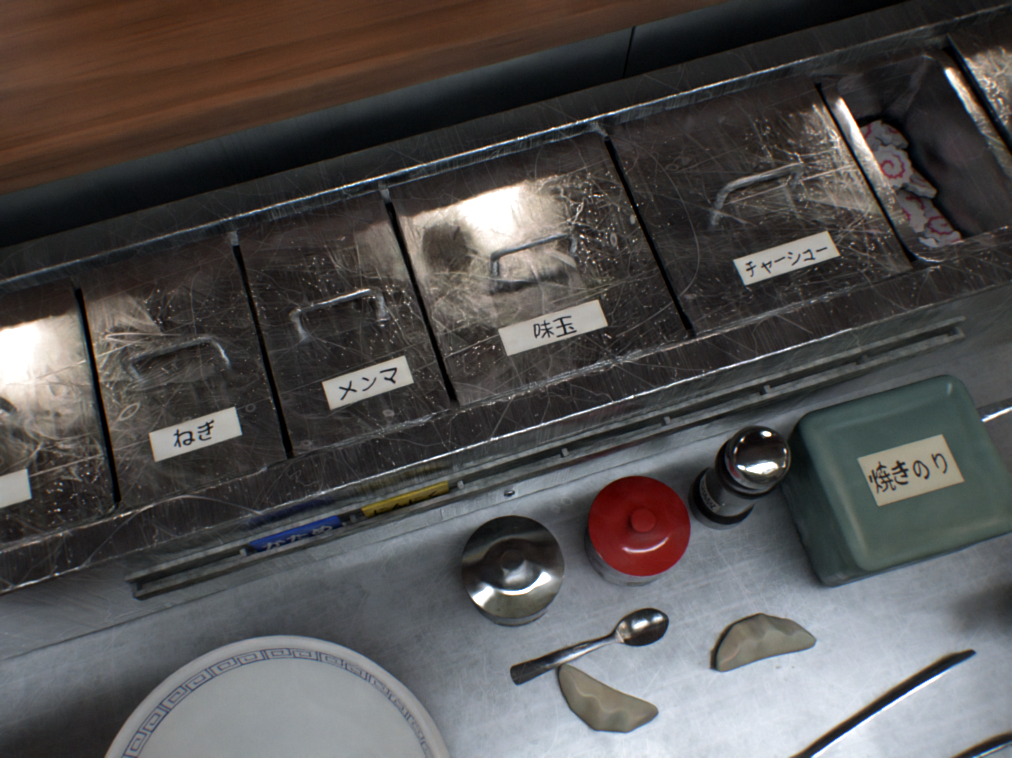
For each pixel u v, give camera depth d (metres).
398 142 0.675
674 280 0.643
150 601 0.687
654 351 0.618
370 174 0.666
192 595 0.709
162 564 0.608
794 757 0.683
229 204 0.658
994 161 0.681
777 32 0.727
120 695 0.702
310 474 0.589
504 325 0.632
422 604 0.723
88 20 0.608
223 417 0.610
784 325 0.623
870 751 0.684
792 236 0.654
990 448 0.672
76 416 0.611
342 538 0.694
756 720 0.692
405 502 0.627
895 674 0.703
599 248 0.652
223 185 0.686
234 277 0.646
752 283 0.641
